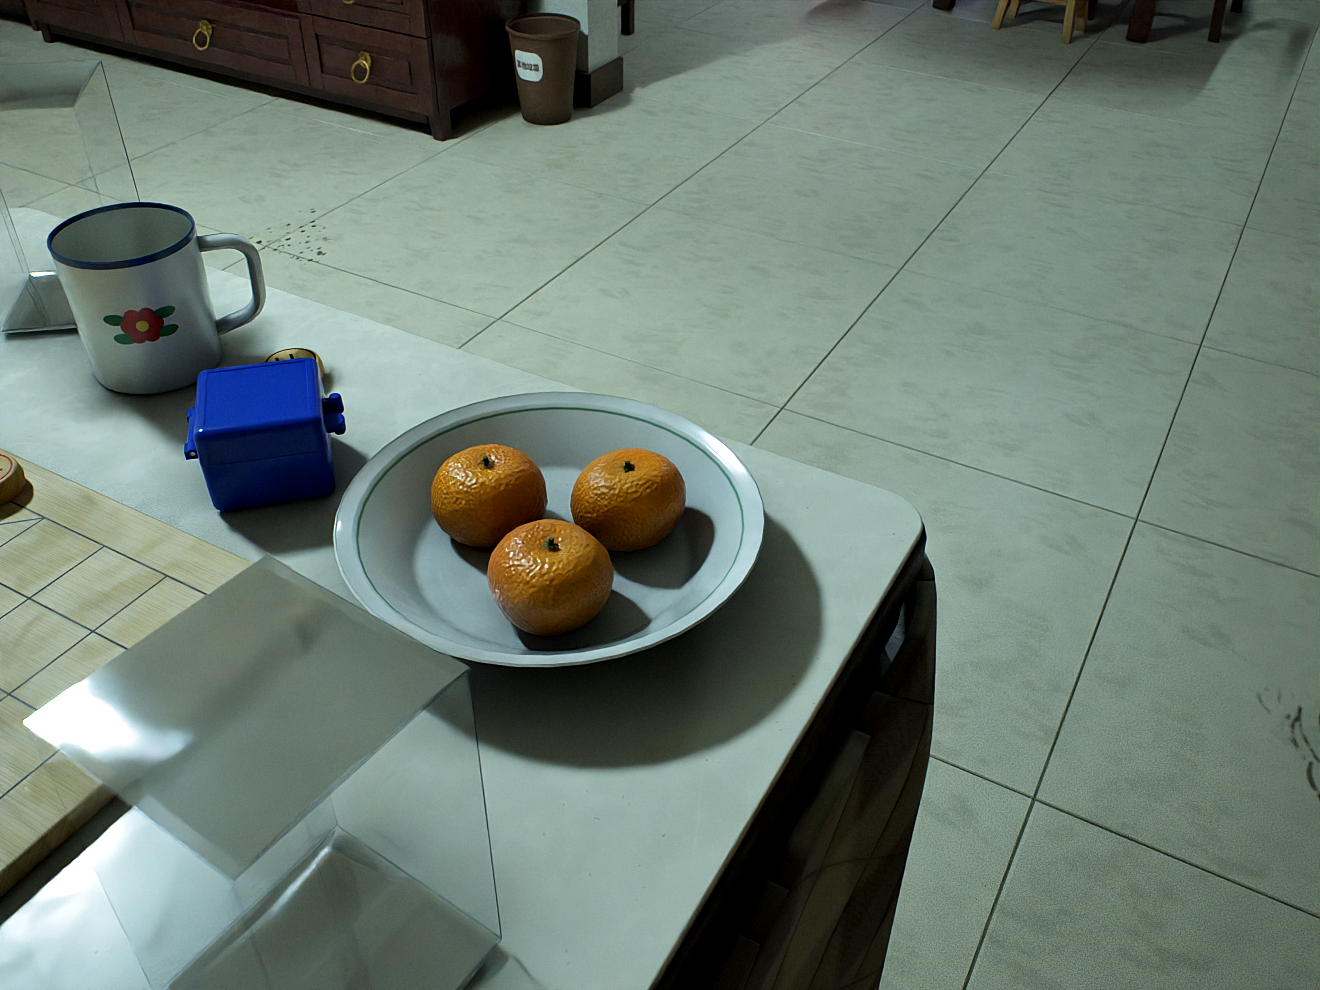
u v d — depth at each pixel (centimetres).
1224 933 124.9
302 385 65.3
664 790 50.7
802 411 201.9
